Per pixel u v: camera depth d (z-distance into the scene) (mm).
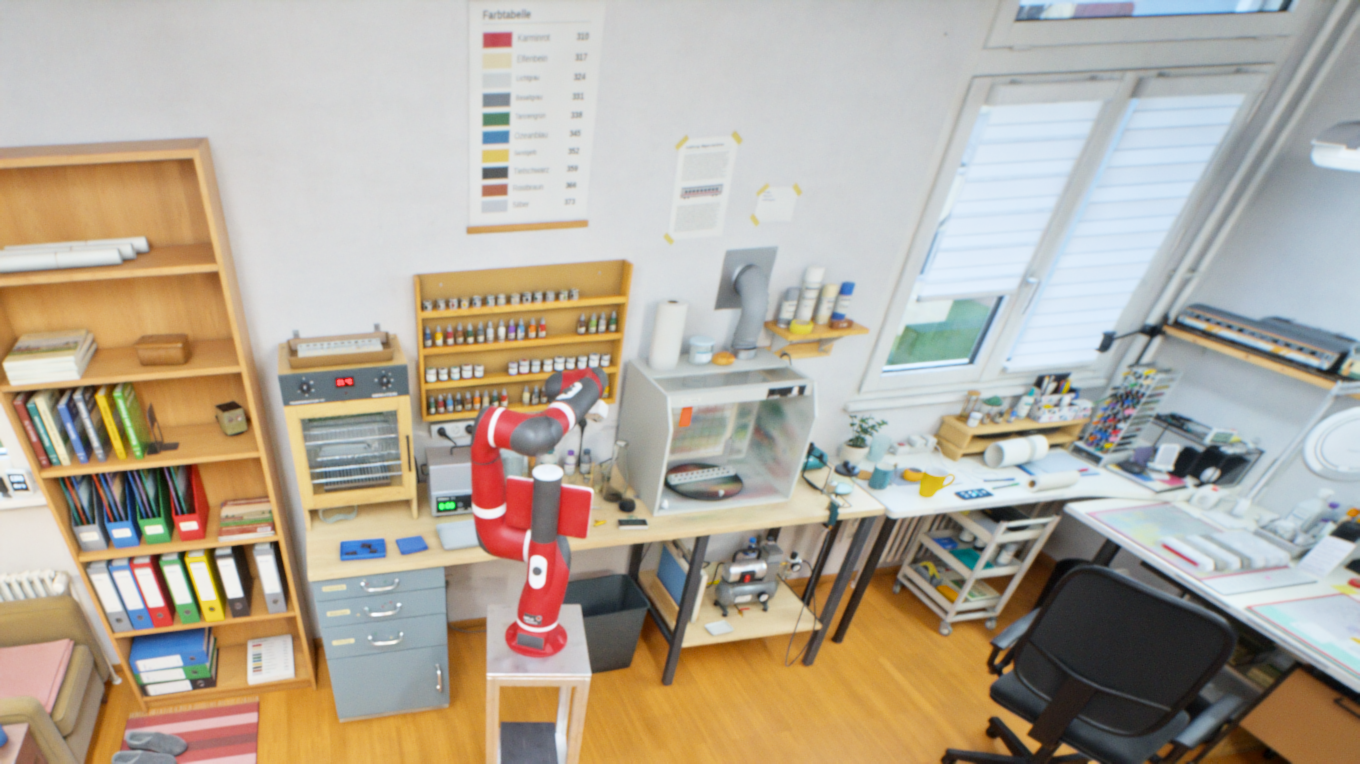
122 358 2441
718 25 2228
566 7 2136
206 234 2350
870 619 3673
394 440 2931
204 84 2118
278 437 2869
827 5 2240
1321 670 2490
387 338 2566
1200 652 2011
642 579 3537
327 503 2721
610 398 2942
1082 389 3364
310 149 2264
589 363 2832
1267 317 2858
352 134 2257
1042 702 2527
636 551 3457
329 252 2464
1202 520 2933
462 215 2457
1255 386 2977
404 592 2725
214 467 2884
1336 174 2659
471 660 3515
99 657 3163
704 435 3015
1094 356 3205
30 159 1914
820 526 3655
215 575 2967
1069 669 2297
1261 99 2613
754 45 2277
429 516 2863
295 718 3250
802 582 3883
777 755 3017
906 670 3383
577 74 2247
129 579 2830
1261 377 2954
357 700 3067
